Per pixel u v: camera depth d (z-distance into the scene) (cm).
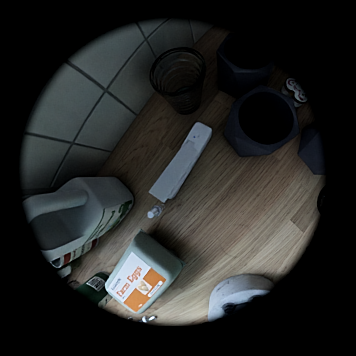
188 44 25.3
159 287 20.2
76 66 14.0
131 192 29.6
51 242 14.7
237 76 18.5
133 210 29.4
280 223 22.0
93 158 27.5
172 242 27.0
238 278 22.4
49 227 16.0
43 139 16.5
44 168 19.4
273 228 22.3
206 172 25.6
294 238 21.1
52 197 14.6
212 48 25.7
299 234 20.9
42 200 13.3
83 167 26.7
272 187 22.6
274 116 20.4
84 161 25.9
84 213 19.0
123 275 21.9
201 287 25.2
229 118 20.0
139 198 29.1
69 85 14.9
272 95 17.0
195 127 23.3
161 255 22.2
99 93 19.1
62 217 18.6
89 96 18.2
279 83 22.3
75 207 19.3
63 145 19.9
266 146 16.7
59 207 15.4
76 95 16.6
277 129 20.6
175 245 26.8
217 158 25.2
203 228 25.5
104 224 22.2
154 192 21.1
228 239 24.3
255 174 23.4
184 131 26.9
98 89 18.6
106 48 15.0
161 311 27.3
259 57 20.2
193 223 26.0
